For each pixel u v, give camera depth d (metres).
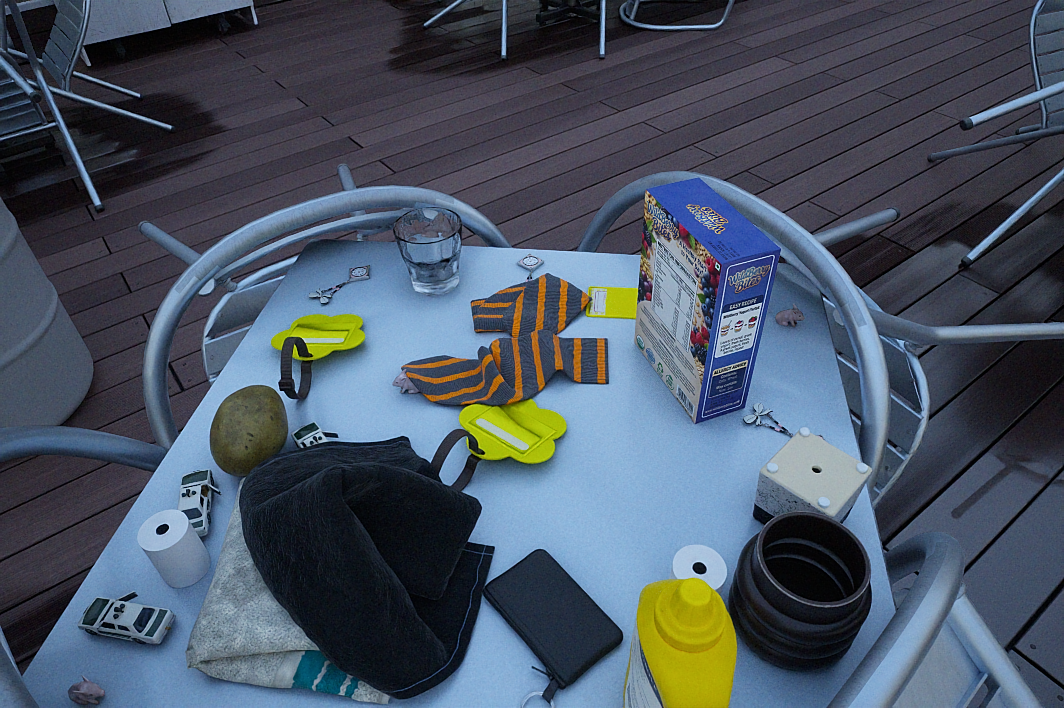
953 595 0.495
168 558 0.595
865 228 1.307
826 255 0.755
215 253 0.851
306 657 0.554
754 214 0.815
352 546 0.541
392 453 0.704
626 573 0.621
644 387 0.789
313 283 0.954
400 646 0.540
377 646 0.531
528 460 0.694
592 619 0.578
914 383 0.989
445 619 0.589
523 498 0.684
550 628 0.573
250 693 0.553
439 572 0.594
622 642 0.575
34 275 1.657
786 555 0.601
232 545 0.618
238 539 0.623
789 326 0.856
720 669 0.409
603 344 0.838
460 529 0.603
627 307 0.889
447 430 0.752
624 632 0.581
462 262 0.978
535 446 0.710
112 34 3.617
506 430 0.727
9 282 1.564
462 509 0.604
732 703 0.536
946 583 0.498
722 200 0.690
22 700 0.369
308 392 0.799
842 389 0.776
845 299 0.735
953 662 0.516
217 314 1.170
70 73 2.757
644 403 0.771
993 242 2.136
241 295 1.173
